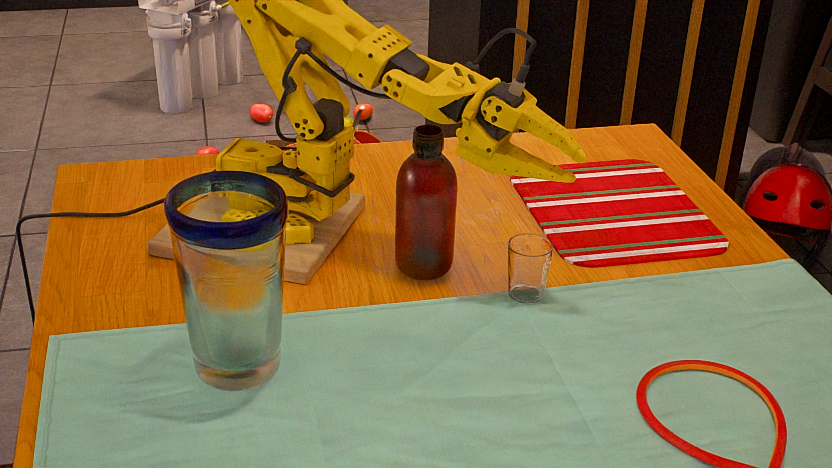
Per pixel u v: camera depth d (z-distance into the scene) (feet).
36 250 8.013
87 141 9.695
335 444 2.535
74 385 2.703
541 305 3.078
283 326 2.952
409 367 2.803
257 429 2.575
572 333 2.960
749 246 3.413
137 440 2.529
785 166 7.958
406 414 2.638
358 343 2.890
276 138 9.856
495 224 3.494
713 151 7.987
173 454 2.490
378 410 2.646
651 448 2.552
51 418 2.590
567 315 3.037
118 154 9.476
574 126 7.587
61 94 10.625
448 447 2.536
